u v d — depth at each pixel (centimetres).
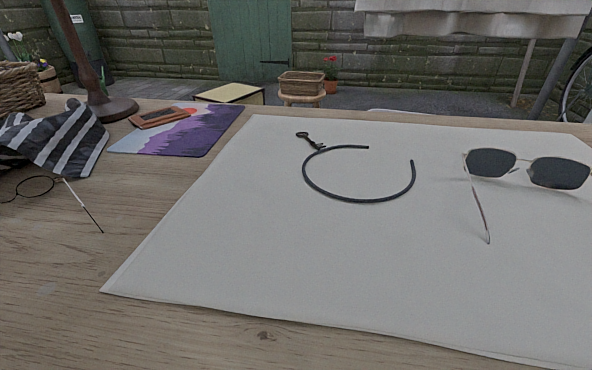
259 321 21.8
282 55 327.4
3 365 19.3
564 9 94.4
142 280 24.5
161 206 33.6
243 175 38.7
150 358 19.6
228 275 24.9
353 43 308.3
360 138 48.4
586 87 194.9
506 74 299.1
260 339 20.7
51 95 70.4
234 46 331.3
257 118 56.0
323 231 29.6
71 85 343.8
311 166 40.7
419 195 34.8
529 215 31.6
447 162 41.5
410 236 29.0
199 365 19.3
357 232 29.5
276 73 340.5
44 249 28.1
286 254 27.0
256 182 37.3
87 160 41.5
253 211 32.4
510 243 28.1
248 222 30.8
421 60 305.7
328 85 303.6
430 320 21.4
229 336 20.9
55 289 24.3
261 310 22.2
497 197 34.4
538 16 101.4
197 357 19.7
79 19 297.7
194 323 21.7
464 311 22.0
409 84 321.4
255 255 26.9
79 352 20.0
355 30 300.9
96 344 20.4
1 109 55.1
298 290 23.6
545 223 30.5
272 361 19.5
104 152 45.1
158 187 36.9
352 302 22.7
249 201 33.9
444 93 310.2
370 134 49.7
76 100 50.6
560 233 29.3
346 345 20.3
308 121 54.5
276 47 323.8
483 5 101.6
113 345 20.4
